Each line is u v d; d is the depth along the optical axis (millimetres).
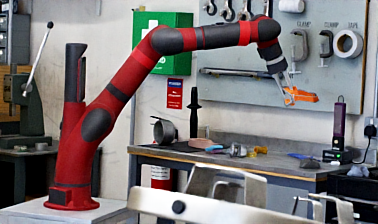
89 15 5092
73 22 5175
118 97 3723
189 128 4665
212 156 4024
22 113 4966
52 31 5287
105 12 5014
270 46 3778
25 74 4912
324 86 4116
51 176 5335
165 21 4567
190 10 4635
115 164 5004
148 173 4853
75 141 3516
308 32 4160
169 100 4739
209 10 4474
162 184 4647
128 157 4941
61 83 5254
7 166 5277
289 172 3721
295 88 3906
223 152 4180
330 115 4142
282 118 4306
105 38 5020
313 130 4201
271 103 4301
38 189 5326
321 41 4118
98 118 3530
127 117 4936
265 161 3929
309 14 4153
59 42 5253
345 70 4046
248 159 3972
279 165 3821
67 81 3541
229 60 4447
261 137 4352
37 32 5369
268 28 3636
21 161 4650
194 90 4424
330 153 3941
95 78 5079
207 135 4419
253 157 4046
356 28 4005
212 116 4569
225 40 3598
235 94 4431
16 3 5366
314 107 4153
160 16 4587
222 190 1084
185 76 4671
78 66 3444
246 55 4382
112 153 5016
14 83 4845
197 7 4606
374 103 3971
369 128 3941
